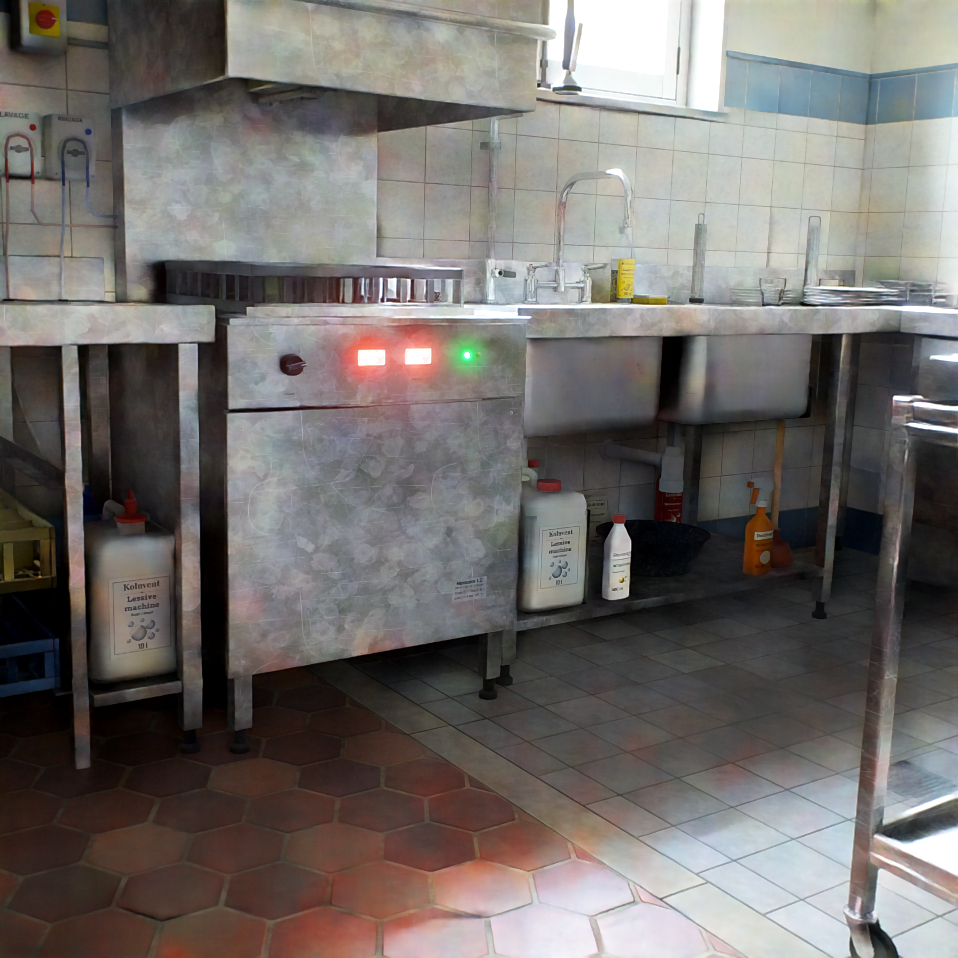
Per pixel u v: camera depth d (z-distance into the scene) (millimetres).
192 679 2428
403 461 2539
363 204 3093
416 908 1899
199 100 2813
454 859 2055
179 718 2453
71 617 2305
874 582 3956
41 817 2162
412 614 2616
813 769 2466
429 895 1939
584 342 2912
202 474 2428
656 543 3550
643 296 3636
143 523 2408
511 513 2722
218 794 2274
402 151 3230
